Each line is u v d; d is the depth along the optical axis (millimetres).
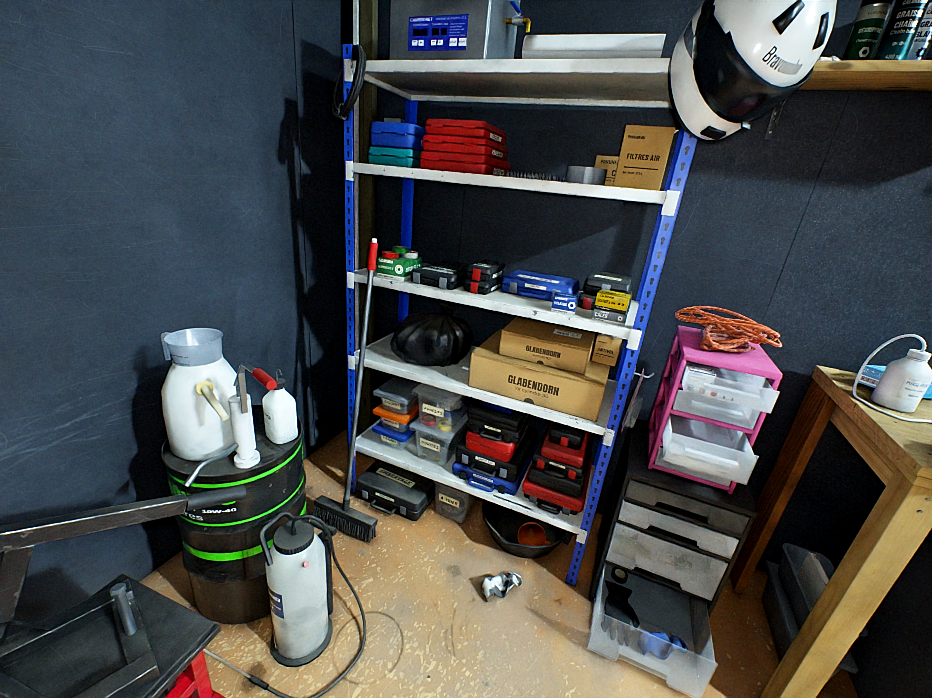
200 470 1037
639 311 1194
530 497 1608
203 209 1357
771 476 1565
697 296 1531
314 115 1692
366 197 1905
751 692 1308
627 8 1350
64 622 727
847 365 1416
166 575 1482
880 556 966
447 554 1683
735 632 1490
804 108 1257
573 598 1554
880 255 1294
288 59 1521
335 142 1834
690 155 1031
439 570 1610
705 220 1447
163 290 1299
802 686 1146
